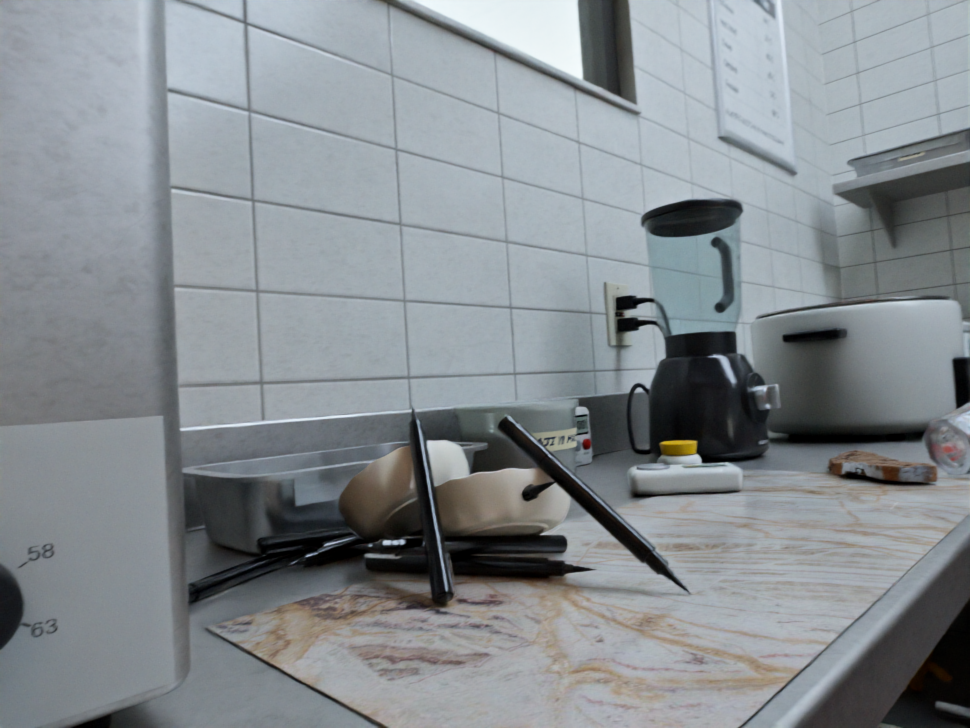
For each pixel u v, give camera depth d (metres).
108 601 0.220
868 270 2.029
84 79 0.226
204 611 0.376
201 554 0.524
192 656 0.309
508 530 0.431
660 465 0.691
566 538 0.500
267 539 0.451
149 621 0.228
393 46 0.869
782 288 1.739
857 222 2.049
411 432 0.446
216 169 0.689
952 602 0.387
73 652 0.211
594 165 1.173
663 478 0.658
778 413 1.109
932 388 0.993
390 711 0.241
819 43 2.110
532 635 0.307
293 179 0.752
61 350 0.216
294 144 0.756
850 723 0.255
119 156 0.232
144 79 0.240
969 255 1.843
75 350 0.219
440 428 0.850
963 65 1.843
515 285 1.003
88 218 0.224
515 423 0.425
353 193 0.808
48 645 0.207
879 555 0.401
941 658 1.708
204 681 0.279
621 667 0.266
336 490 0.529
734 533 0.482
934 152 1.701
